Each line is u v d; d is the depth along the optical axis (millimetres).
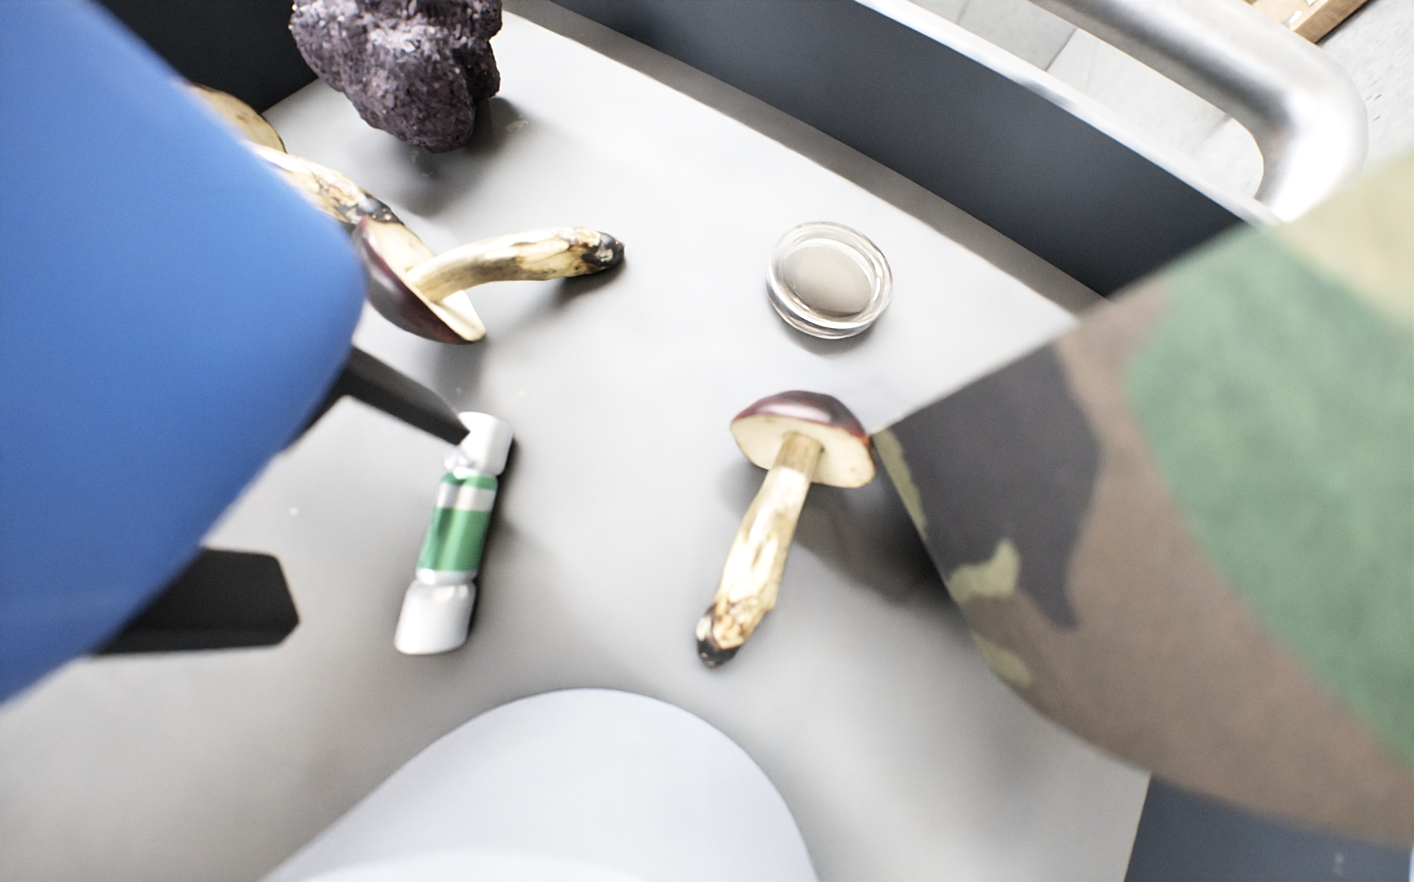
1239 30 102
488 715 71
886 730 82
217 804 64
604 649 82
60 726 64
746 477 97
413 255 87
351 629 77
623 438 97
